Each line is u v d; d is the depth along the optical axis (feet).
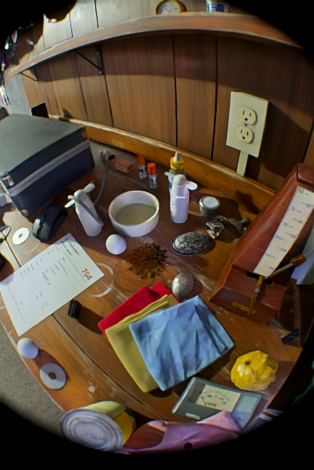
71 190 1.818
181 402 0.668
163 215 1.531
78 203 1.191
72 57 1.738
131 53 1.319
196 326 0.949
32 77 2.606
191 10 0.760
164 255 1.311
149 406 0.717
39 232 1.445
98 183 1.844
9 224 1.608
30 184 1.485
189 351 0.859
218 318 1.012
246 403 0.602
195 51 1.014
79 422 0.448
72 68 1.875
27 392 2.562
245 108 0.994
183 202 1.327
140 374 0.799
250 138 1.103
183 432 0.483
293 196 0.557
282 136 1.033
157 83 1.408
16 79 3.112
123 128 2.049
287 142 1.031
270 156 1.188
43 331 1.002
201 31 0.660
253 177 1.394
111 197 1.704
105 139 2.263
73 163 1.732
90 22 1.229
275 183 1.280
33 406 2.348
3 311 1.071
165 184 1.759
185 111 1.437
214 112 1.280
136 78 1.493
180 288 1.119
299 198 0.546
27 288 1.192
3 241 1.481
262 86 0.908
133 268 1.267
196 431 0.519
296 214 0.587
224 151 1.440
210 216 1.485
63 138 1.538
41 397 2.544
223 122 1.285
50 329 1.014
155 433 0.531
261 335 0.902
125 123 1.978
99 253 1.355
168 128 1.666
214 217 1.482
